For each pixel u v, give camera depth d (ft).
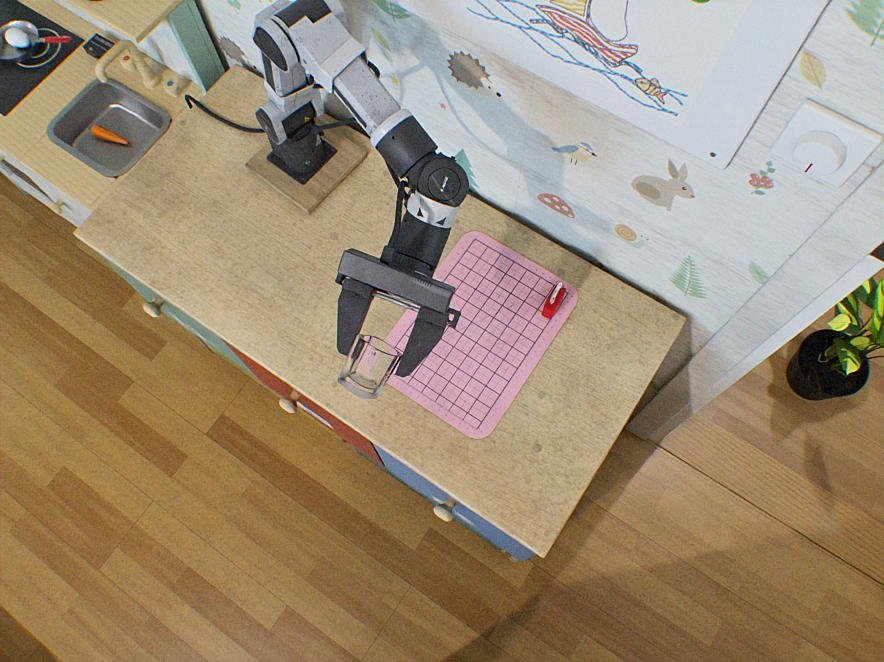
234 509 5.415
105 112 4.946
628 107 2.602
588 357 3.514
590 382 3.467
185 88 4.764
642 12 2.209
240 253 3.775
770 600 5.077
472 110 3.288
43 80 4.829
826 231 2.511
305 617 5.121
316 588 5.192
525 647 5.012
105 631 5.114
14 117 4.720
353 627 5.089
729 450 5.466
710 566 5.175
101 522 5.401
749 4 1.965
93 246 3.817
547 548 3.191
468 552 5.259
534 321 3.583
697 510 5.324
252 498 5.442
